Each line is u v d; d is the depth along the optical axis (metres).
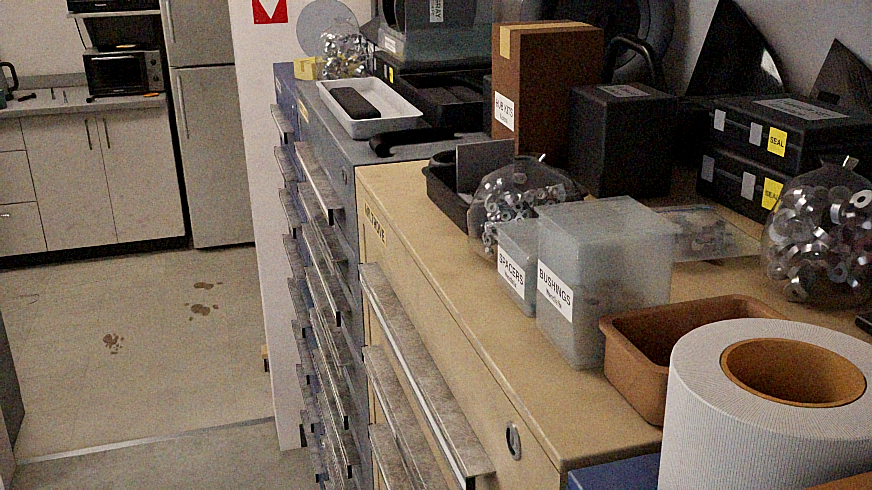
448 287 0.812
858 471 0.408
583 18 1.603
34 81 4.762
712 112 1.030
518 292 0.757
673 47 1.679
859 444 0.402
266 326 2.807
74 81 4.821
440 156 1.168
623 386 0.611
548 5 1.593
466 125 1.407
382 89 1.634
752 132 0.950
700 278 0.819
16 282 4.423
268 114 2.516
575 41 1.091
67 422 3.160
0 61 4.701
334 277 1.590
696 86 1.517
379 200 1.070
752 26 1.432
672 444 0.471
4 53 4.692
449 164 1.077
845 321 0.727
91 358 3.625
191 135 4.483
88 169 4.468
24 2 4.629
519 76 1.092
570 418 0.595
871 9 1.175
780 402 0.431
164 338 3.786
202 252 4.771
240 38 2.414
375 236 1.121
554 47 1.087
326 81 1.688
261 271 2.692
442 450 0.771
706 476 0.444
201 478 2.823
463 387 0.769
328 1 2.306
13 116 4.247
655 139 1.023
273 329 2.779
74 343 3.759
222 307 4.079
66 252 4.668
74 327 3.910
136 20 4.823
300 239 2.270
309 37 2.350
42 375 3.496
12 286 4.374
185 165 4.532
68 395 3.342
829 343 0.489
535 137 1.128
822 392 0.487
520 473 0.636
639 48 1.340
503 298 0.786
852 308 0.750
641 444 0.566
